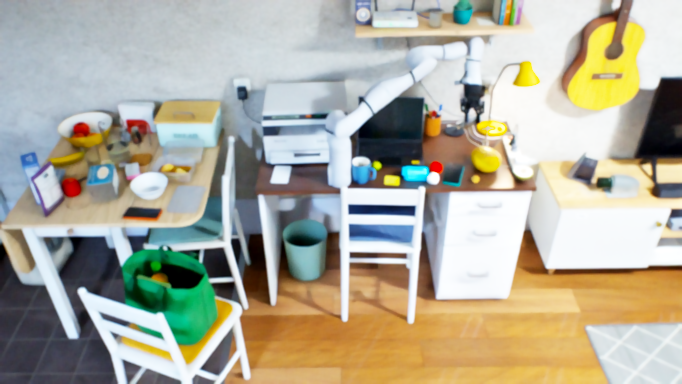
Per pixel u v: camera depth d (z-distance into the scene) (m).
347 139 2.515
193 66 2.888
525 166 2.613
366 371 2.738
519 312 2.994
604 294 3.076
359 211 2.905
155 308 2.165
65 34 2.797
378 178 2.647
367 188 2.590
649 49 2.815
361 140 2.875
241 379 2.721
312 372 2.741
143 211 2.469
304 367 2.764
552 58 2.847
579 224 2.913
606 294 3.075
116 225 2.430
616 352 2.781
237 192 3.344
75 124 2.914
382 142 2.856
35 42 2.822
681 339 2.832
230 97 2.987
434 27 2.568
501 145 2.834
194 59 2.866
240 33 2.786
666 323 2.909
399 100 2.783
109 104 3.017
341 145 2.487
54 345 2.901
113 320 3.017
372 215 2.879
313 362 2.785
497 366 2.744
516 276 3.193
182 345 2.287
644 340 2.831
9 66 2.897
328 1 2.692
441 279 2.932
